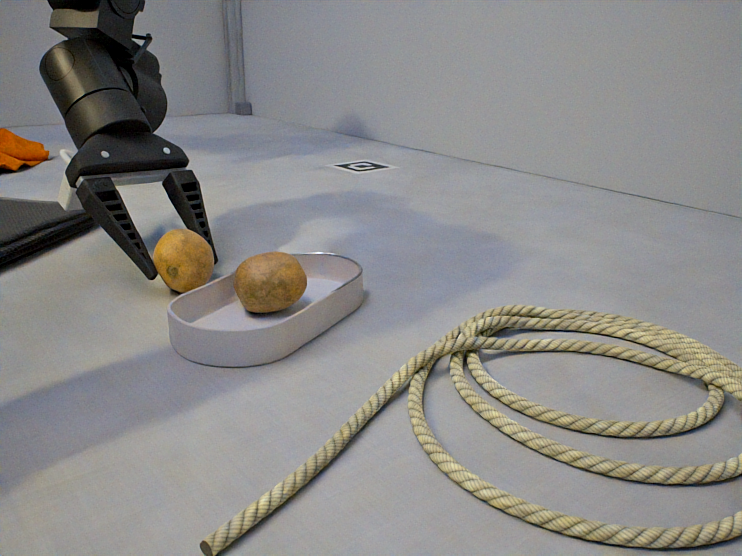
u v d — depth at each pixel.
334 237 0.660
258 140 1.220
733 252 0.630
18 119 1.343
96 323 0.462
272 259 0.462
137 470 0.310
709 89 0.747
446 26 1.038
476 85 1.014
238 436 0.337
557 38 0.887
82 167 0.494
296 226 0.695
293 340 0.421
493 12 0.961
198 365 0.407
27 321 0.464
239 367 0.405
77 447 0.326
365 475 0.309
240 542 0.268
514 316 0.454
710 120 0.753
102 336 0.443
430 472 0.311
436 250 0.625
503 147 0.997
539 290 0.532
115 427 0.343
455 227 0.699
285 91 1.443
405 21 1.108
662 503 0.293
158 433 0.339
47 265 0.573
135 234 0.500
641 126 0.819
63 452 0.322
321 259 0.535
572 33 0.868
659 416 0.359
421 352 0.391
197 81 1.540
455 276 0.560
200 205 0.556
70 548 0.263
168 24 1.466
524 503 0.281
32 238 0.589
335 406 0.365
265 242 0.642
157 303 0.497
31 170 0.944
